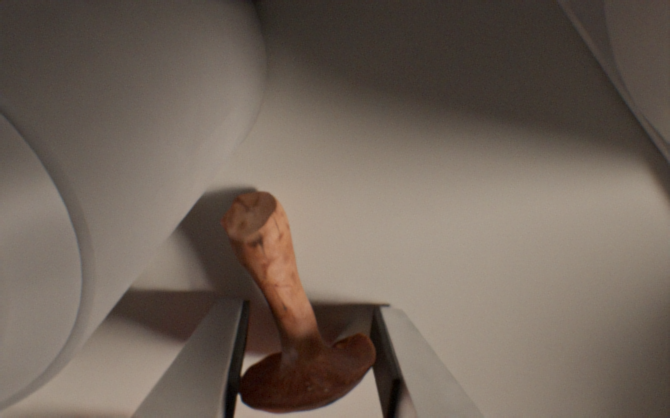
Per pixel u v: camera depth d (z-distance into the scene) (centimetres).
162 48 6.7
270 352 16.0
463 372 16.7
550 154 13.4
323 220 14.0
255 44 10.8
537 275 15.1
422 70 12.3
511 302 15.5
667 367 16.9
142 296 14.9
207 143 7.9
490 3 11.7
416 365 12.4
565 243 14.6
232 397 11.8
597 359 16.6
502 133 13.1
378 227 14.2
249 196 13.2
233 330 12.9
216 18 8.9
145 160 5.8
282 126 12.7
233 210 13.0
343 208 13.8
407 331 13.9
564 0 11.1
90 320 5.2
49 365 5.3
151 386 16.4
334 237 14.2
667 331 16.2
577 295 15.5
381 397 13.1
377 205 13.8
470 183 13.7
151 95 6.1
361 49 12.0
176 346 15.7
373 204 13.8
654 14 9.5
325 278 14.8
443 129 12.9
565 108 12.8
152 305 15.0
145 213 5.8
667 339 16.3
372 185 13.6
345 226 14.1
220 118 8.4
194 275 14.6
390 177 13.5
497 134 13.1
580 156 13.4
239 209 13.0
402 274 14.9
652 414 17.8
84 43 5.3
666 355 16.6
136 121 5.7
